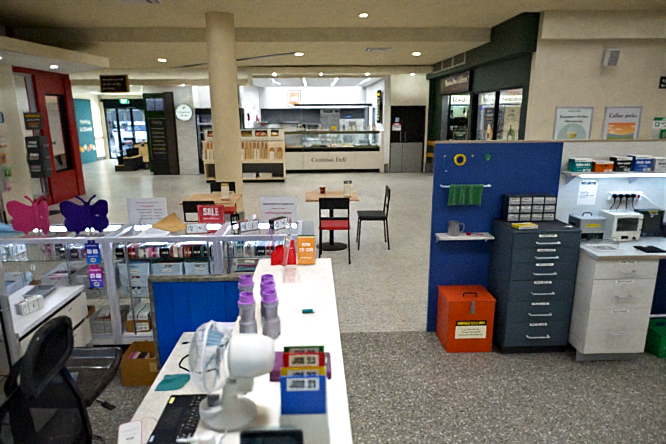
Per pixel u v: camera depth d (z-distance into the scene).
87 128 18.009
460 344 3.581
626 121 7.855
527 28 7.456
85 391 2.163
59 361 1.564
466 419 2.818
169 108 13.841
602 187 3.694
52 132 10.524
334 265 5.689
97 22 7.993
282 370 1.028
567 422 2.784
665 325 3.705
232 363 1.055
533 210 3.606
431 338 3.832
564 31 7.354
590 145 3.610
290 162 14.409
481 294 3.615
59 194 9.891
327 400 1.083
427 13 7.452
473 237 3.604
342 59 11.538
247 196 10.494
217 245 3.269
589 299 3.295
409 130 14.238
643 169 3.535
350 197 6.116
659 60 7.646
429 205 9.332
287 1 6.592
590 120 7.830
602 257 3.184
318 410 1.018
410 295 4.738
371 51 9.805
